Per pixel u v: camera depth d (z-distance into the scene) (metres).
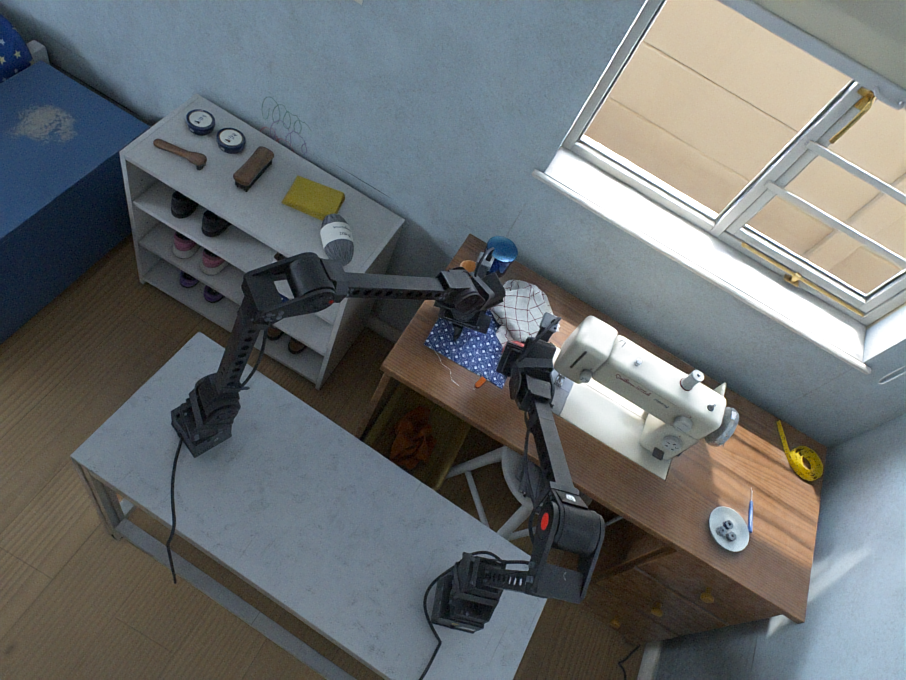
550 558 2.227
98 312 2.203
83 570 1.827
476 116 1.614
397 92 1.667
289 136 1.952
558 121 1.525
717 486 1.633
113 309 2.223
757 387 1.841
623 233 1.668
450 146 1.714
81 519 1.887
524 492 1.808
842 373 1.680
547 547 0.970
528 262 1.886
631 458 1.602
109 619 1.788
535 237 1.807
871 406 1.715
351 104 1.761
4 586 1.760
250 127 1.965
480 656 1.400
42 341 2.104
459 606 1.337
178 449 1.418
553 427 1.224
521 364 1.373
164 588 1.860
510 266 1.798
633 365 1.468
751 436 1.743
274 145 1.957
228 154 1.891
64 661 1.717
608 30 1.332
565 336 1.732
